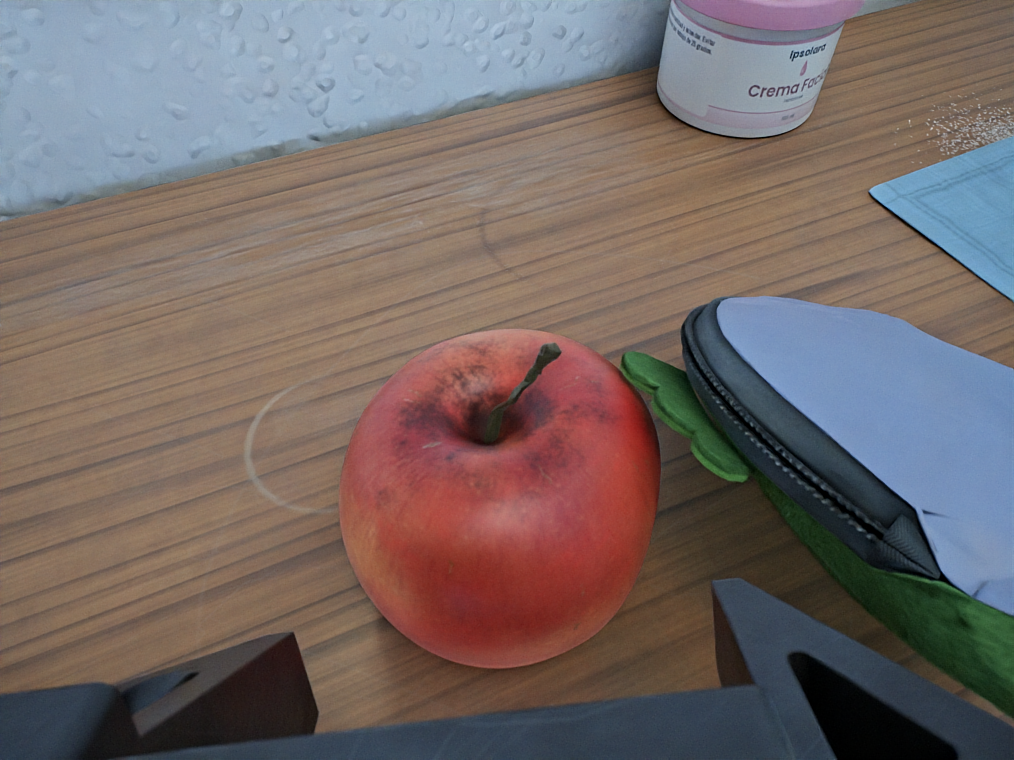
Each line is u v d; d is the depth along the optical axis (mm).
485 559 128
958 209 268
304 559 183
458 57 301
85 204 264
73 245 251
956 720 84
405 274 245
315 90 286
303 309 234
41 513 189
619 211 267
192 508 191
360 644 170
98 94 255
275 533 187
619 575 140
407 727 61
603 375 150
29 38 236
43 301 235
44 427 205
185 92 267
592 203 269
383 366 221
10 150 256
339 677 166
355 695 163
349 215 263
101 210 262
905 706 87
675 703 59
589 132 297
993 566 108
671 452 204
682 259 252
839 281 246
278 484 195
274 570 181
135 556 183
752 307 164
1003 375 155
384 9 276
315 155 284
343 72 285
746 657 97
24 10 231
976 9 364
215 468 198
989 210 268
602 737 57
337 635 171
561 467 134
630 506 139
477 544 128
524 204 268
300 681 115
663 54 301
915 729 85
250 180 274
